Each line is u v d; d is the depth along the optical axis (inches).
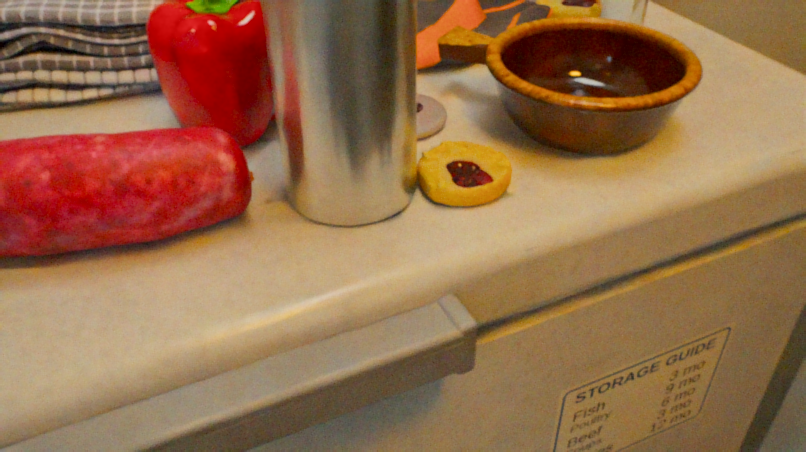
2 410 11.86
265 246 14.84
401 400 16.23
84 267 14.43
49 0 18.65
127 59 19.10
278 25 12.93
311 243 14.89
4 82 18.85
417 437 17.32
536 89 16.06
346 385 13.27
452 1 23.01
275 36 13.17
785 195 17.83
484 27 22.66
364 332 13.86
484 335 16.44
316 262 14.42
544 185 16.38
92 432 12.17
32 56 18.76
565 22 19.12
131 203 13.59
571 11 23.24
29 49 18.79
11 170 13.24
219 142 14.35
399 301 14.17
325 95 13.35
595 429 20.86
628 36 18.85
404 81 13.84
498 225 15.25
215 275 14.17
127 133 14.15
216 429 12.46
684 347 20.33
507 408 18.28
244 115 16.89
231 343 13.05
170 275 14.19
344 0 12.25
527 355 17.32
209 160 14.09
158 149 13.85
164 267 14.39
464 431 18.04
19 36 18.46
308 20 12.52
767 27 26.42
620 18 23.85
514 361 17.24
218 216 14.66
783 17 25.71
